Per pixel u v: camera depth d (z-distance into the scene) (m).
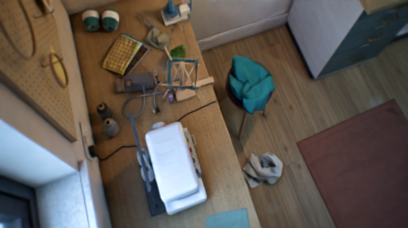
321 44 2.252
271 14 2.557
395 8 1.813
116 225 1.432
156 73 1.577
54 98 1.051
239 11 2.368
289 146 2.367
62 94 1.157
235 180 1.513
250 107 1.881
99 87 1.661
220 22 2.402
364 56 2.331
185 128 1.438
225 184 1.506
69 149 1.133
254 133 2.395
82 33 1.771
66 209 1.125
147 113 1.618
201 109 1.633
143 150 1.425
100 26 1.789
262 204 2.219
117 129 1.549
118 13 1.822
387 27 2.094
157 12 1.831
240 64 1.969
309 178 2.289
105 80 1.676
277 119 2.438
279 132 2.403
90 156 1.365
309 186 2.270
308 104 2.487
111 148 1.552
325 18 2.121
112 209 1.455
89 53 1.729
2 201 0.937
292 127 2.419
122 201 1.468
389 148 2.371
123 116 1.610
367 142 2.383
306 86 2.540
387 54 2.658
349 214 2.202
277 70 2.583
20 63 0.846
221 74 2.559
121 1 1.851
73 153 1.167
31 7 1.079
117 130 1.551
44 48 1.096
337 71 2.503
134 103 1.635
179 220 1.446
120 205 1.462
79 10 1.813
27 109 0.865
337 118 2.452
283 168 2.310
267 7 2.453
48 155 0.949
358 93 2.529
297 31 2.536
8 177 0.983
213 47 2.641
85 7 1.810
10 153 0.852
